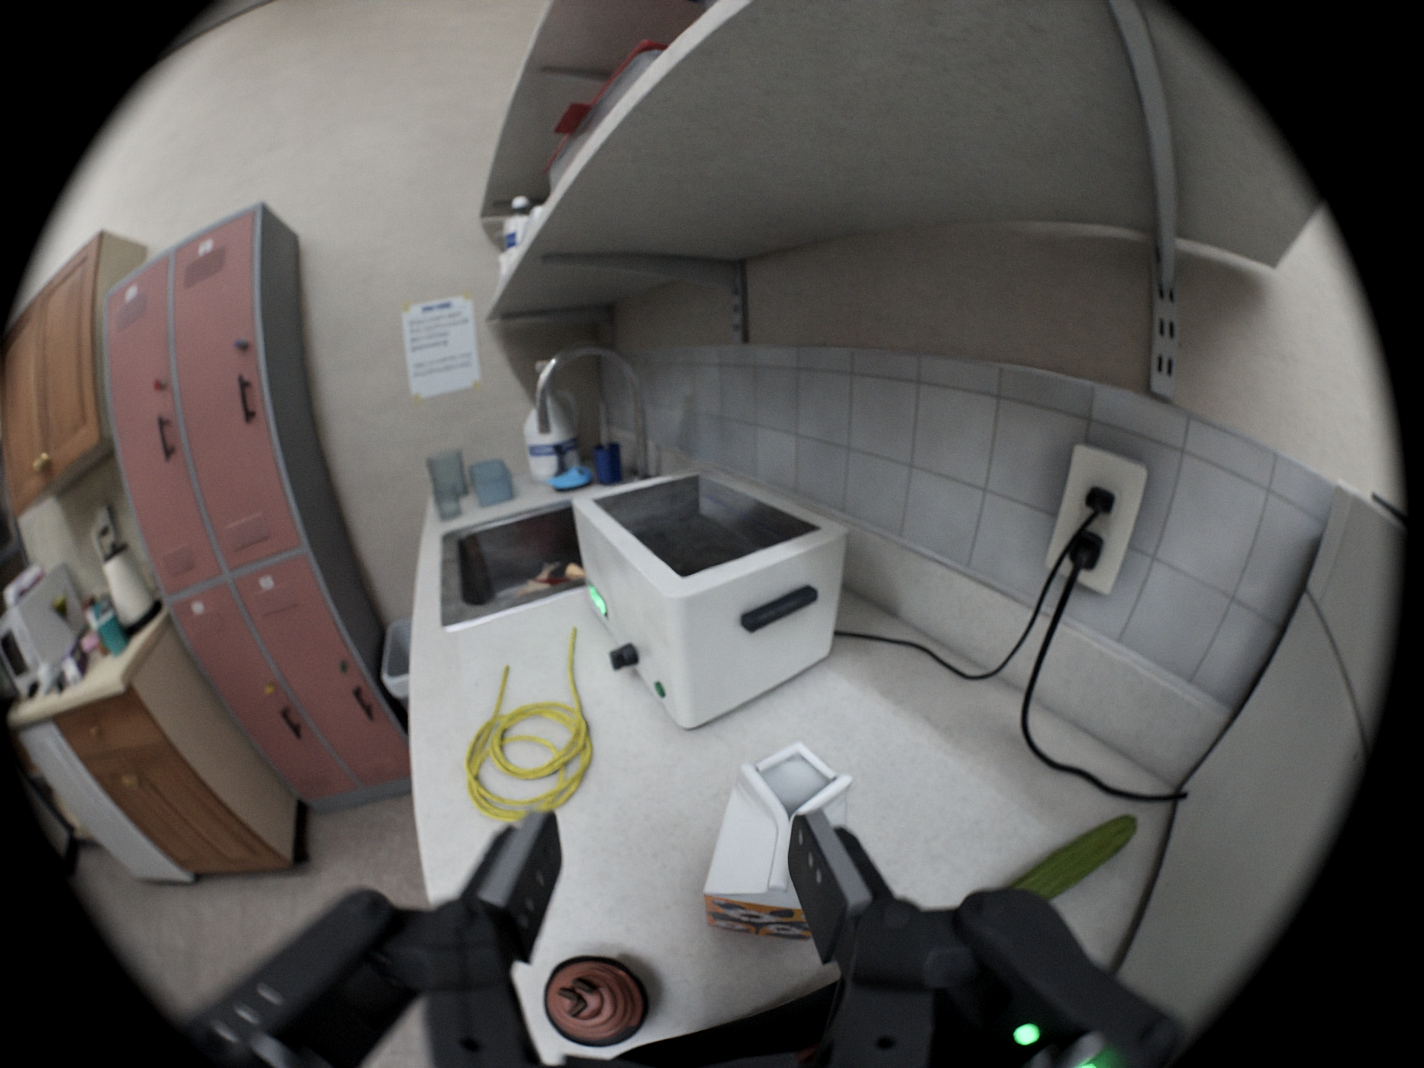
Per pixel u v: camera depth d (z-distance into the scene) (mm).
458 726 374
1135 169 74
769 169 238
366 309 833
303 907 533
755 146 200
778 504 452
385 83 495
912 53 77
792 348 564
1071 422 270
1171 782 171
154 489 405
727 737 369
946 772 295
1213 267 89
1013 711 337
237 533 594
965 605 414
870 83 110
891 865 229
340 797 920
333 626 807
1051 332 264
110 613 282
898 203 275
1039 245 236
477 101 696
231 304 425
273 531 658
